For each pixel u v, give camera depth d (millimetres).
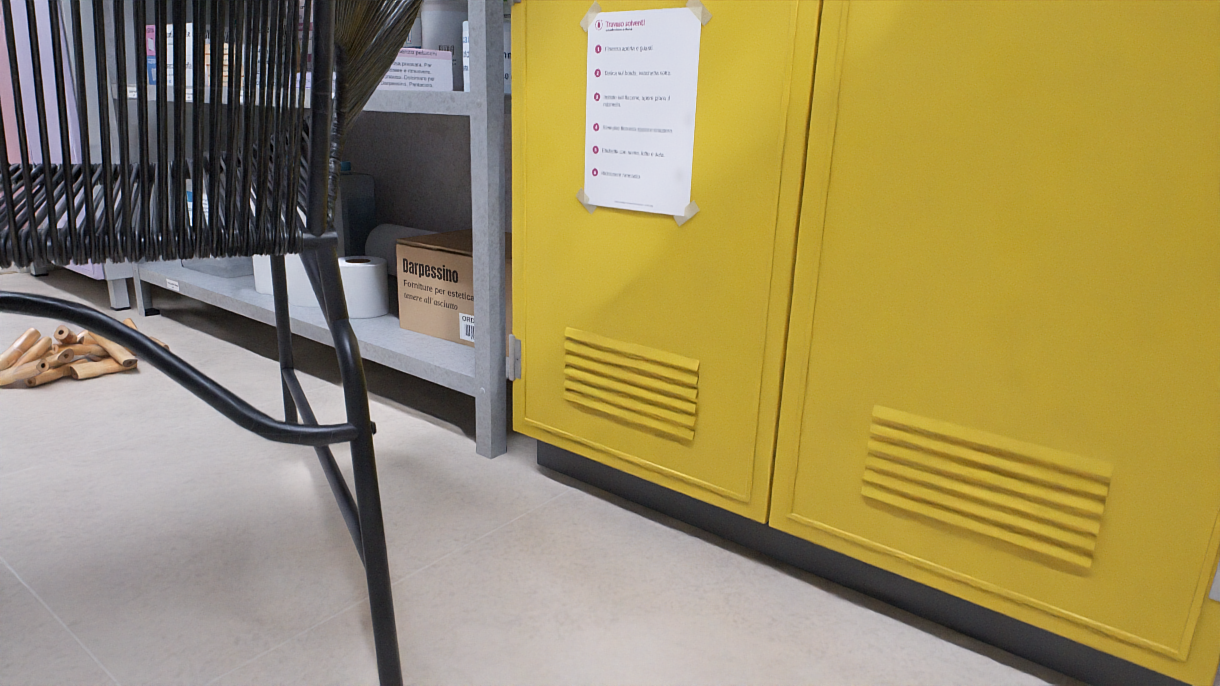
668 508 1001
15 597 801
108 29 1680
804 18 720
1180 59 561
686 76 806
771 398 825
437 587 840
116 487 1031
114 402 1315
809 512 826
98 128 1747
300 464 1113
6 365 1411
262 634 757
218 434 1204
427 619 787
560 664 730
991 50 632
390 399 1370
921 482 743
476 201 1053
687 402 893
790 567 901
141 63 520
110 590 817
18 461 1094
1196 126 563
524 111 953
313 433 627
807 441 810
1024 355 664
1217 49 547
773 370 817
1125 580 653
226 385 1410
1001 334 672
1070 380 647
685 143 824
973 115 650
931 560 754
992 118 642
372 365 1545
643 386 930
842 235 740
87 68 1708
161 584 830
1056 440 663
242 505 996
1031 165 632
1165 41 564
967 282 680
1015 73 625
